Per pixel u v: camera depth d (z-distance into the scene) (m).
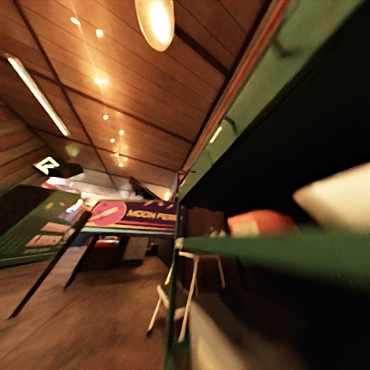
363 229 0.062
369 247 0.059
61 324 0.556
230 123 0.244
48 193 1.919
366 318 0.234
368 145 0.213
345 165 0.267
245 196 0.458
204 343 0.201
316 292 0.306
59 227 2.289
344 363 0.140
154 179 3.678
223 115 0.225
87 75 1.383
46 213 1.923
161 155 2.641
